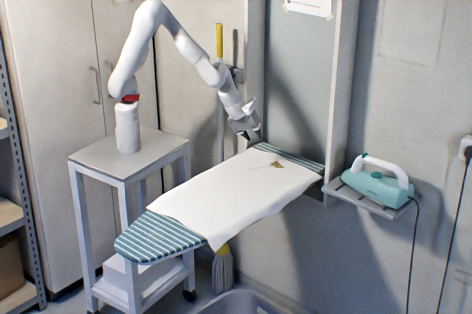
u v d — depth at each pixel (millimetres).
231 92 2453
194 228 2282
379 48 2368
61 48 2778
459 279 2501
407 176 2362
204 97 3072
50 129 2864
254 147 2805
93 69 2905
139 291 2888
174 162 3403
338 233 2821
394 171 2364
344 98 2487
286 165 2667
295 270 3086
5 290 3147
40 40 2692
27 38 2646
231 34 2817
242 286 3375
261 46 2690
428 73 2278
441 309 2608
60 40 2762
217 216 2347
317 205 2843
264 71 2755
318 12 2471
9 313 3091
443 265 2525
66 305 3264
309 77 2610
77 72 2876
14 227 2955
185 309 3232
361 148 2578
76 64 2859
